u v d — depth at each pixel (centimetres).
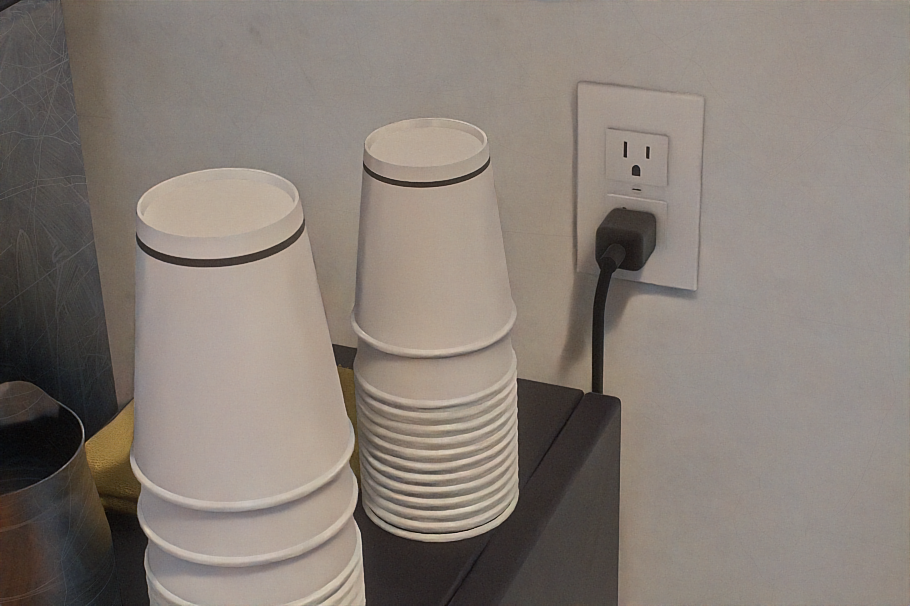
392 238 80.7
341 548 72.0
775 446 101.6
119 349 117.7
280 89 103.4
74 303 107.3
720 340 99.8
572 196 99.2
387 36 99.1
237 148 106.5
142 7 104.5
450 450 85.0
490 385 84.5
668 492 105.9
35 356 104.3
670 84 93.8
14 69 98.0
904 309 94.6
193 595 70.6
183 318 65.3
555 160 98.6
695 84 93.3
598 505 97.7
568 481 91.9
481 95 98.5
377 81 100.7
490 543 87.3
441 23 97.4
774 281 96.8
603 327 95.4
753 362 99.6
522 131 98.5
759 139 93.3
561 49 95.3
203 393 66.2
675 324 100.4
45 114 101.4
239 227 65.5
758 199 94.9
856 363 97.2
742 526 105.0
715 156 94.7
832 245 94.5
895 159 91.0
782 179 93.9
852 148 91.6
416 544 87.3
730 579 107.1
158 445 68.1
